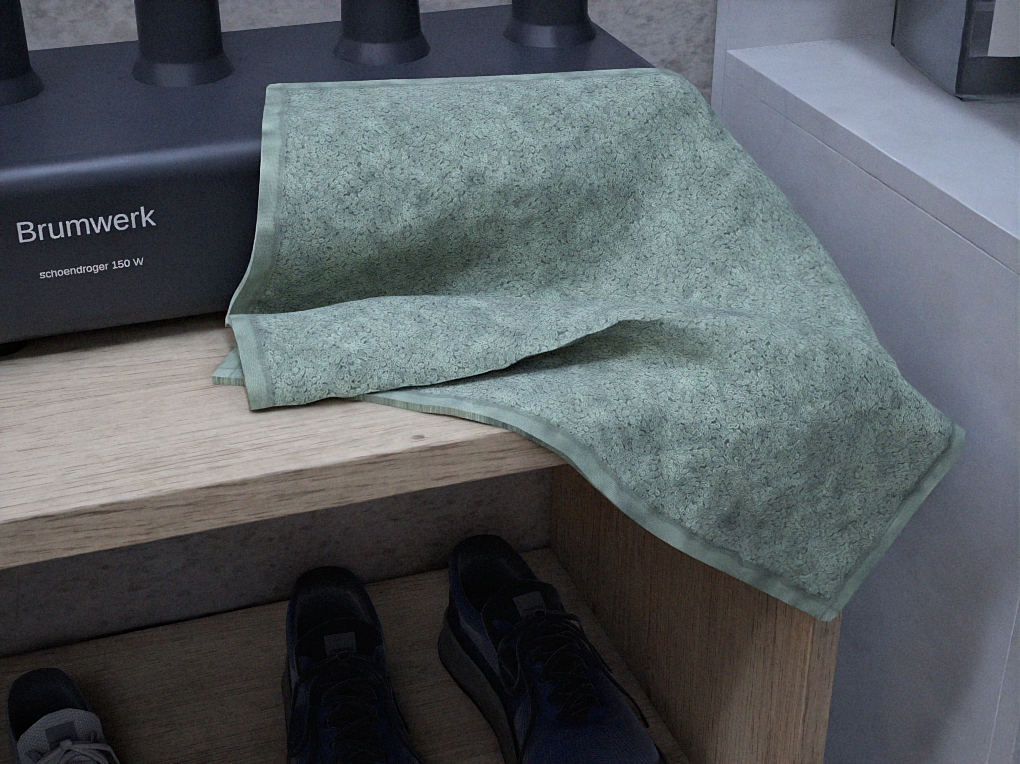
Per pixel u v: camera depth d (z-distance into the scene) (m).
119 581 1.131
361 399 0.711
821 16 1.083
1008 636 0.865
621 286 0.780
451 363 0.712
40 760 0.926
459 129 0.751
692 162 0.784
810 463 0.728
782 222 0.789
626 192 0.777
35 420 0.696
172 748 1.028
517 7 0.857
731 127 1.082
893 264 0.914
